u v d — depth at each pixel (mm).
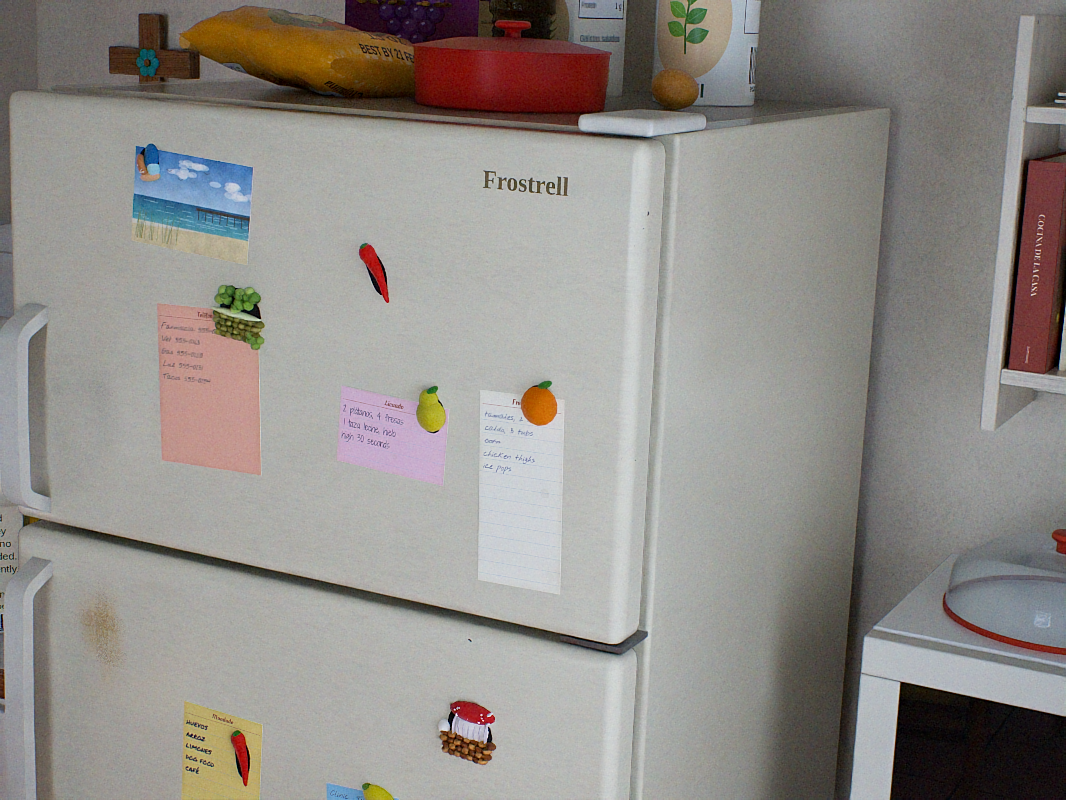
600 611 1721
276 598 1902
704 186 1749
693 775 1946
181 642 1974
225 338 1874
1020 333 2082
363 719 1875
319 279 1807
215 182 1846
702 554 1879
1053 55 2116
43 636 2070
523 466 1733
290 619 1898
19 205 1976
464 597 1791
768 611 2094
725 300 1839
